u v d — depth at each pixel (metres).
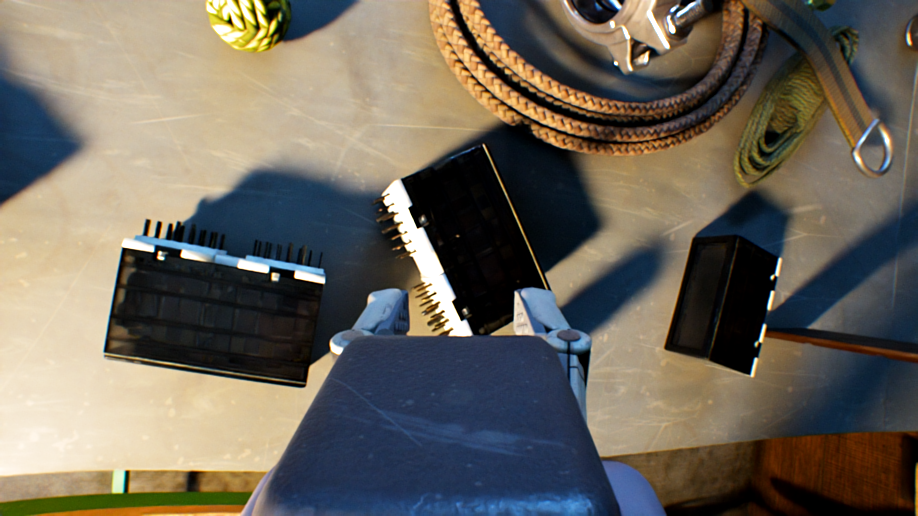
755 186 0.334
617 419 0.294
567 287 0.279
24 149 0.190
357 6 0.236
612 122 0.256
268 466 0.226
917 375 0.410
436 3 0.225
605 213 0.287
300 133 0.229
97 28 0.198
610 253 0.289
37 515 0.304
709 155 0.317
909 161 0.401
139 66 0.204
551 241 0.275
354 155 0.238
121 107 0.202
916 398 0.410
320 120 0.232
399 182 0.205
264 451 0.225
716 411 0.324
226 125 0.217
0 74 0.187
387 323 0.120
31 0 0.190
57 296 0.195
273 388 0.227
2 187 0.188
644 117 0.264
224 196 0.218
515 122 0.248
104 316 0.201
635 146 0.268
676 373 0.310
